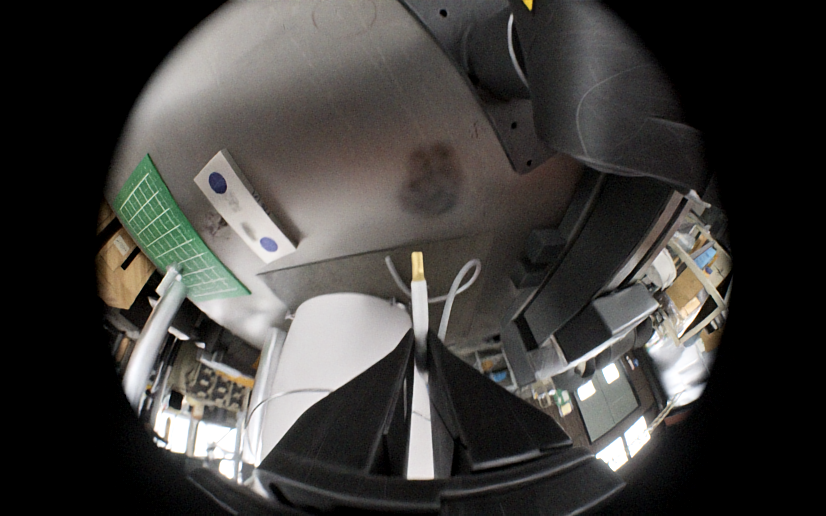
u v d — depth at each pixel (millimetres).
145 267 193
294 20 62
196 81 63
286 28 65
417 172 160
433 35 82
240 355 383
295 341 208
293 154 132
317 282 240
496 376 4987
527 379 273
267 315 288
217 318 287
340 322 223
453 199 183
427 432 169
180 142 90
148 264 202
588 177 162
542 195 189
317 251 206
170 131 78
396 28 80
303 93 102
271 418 137
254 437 172
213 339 383
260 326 315
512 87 77
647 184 100
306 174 146
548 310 261
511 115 121
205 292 226
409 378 65
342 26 74
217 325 418
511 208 197
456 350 3050
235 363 362
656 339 3932
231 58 65
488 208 195
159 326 141
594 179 154
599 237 168
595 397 4293
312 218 177
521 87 71
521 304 318
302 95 103
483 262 252
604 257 163
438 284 272
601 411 3854
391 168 155
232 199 136
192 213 140
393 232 202
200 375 503
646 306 150
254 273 216
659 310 795
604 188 153
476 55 79
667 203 83
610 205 148
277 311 282
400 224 196
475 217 201
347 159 144
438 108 125
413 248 219
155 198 108
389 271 241
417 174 162
